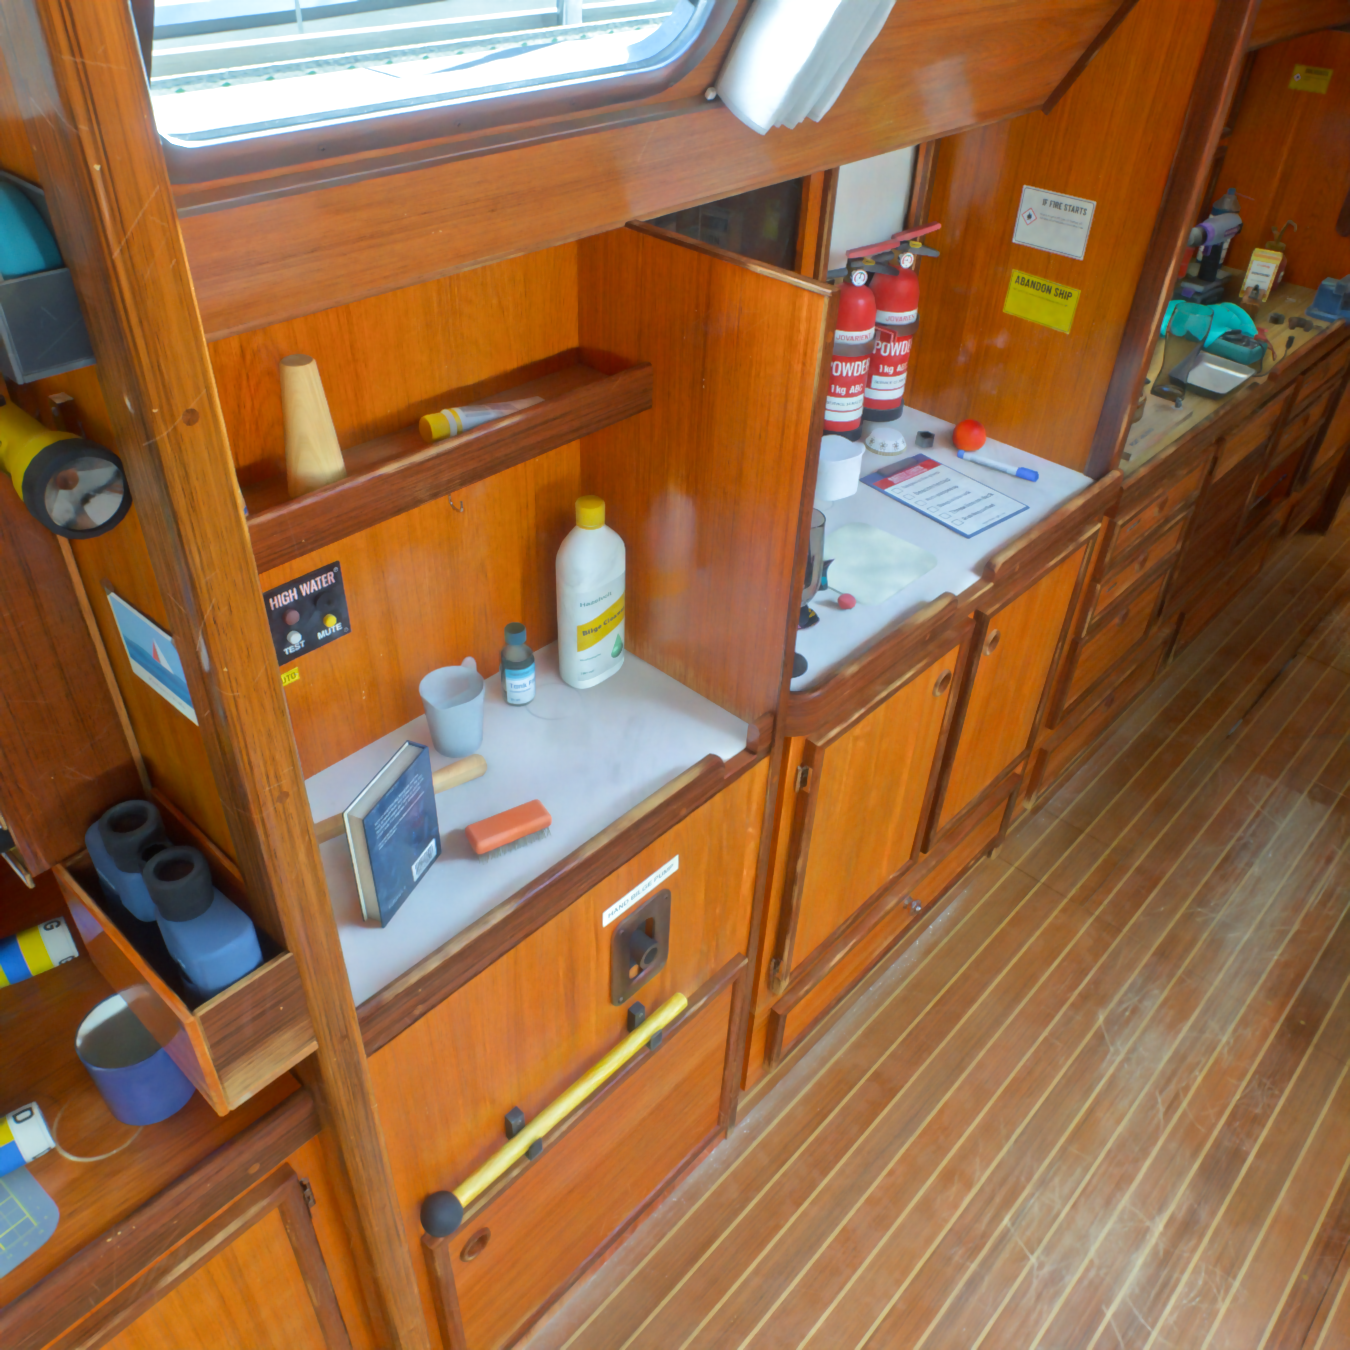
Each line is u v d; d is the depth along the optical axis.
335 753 1.291
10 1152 0.929
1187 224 1.622
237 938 0.802
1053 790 2.605
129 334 0.545
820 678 1.431
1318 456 3.077
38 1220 0.920
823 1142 1.904
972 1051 2.055
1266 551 3.107
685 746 1.349
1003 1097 1.985
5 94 0.541
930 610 1.506
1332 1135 1.955
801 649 1.477
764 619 1.282
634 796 1.279
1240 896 2.376
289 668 1.186
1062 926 2.292
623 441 1.313
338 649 1.225
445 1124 1.182
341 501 0.997
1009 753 2.104
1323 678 2.989
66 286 0.558
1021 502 1.812
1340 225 2.668
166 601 0.674
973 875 2.389
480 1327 1.453
